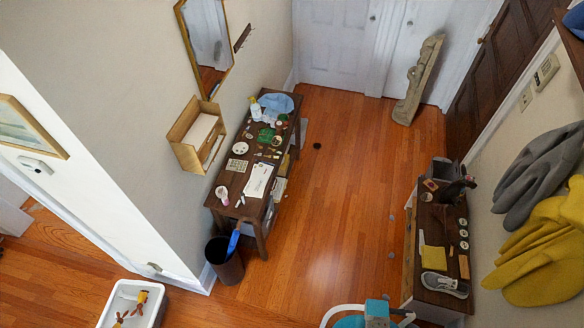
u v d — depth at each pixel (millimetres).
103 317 2049
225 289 2364
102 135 1074
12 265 2493
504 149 1941
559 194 1368
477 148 2302
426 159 3074
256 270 2447
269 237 2609
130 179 1261
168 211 1595
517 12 2169
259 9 2238
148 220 1440
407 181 2923
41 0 792
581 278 1090
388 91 3537
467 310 1839
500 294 1656
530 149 1448
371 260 2483
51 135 1011
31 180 1421
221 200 1915
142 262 2194
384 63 3255
